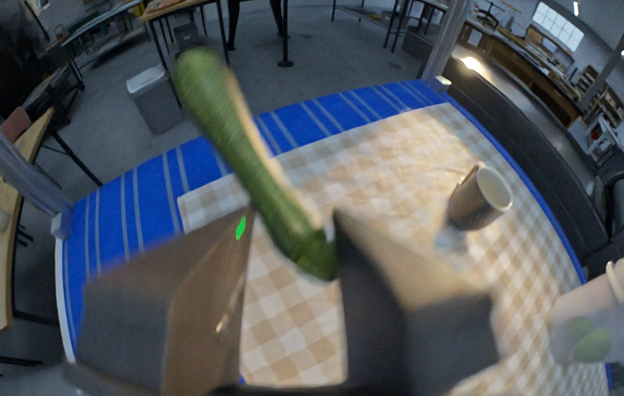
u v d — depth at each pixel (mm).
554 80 992
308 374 219
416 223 330
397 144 413
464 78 578
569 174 366
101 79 2109
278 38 2479
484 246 315
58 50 2544
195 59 104
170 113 1433
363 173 370
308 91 1812
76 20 3066
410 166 387
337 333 247
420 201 351
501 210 235
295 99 1739
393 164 386
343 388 62
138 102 1167
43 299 710
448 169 394
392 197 350
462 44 784
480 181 297
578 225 366
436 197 357
